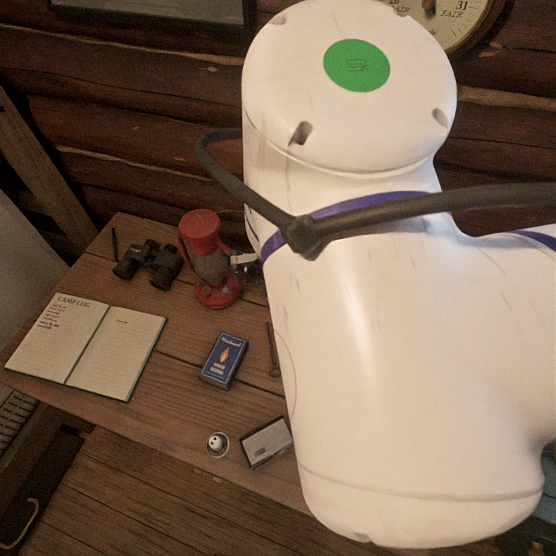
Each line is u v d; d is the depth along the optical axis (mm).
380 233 135
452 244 143
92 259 1030
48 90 857
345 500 122
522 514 112
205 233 708
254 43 152
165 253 974
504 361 123
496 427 118
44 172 981
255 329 881
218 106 716
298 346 144
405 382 120
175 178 997
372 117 140
